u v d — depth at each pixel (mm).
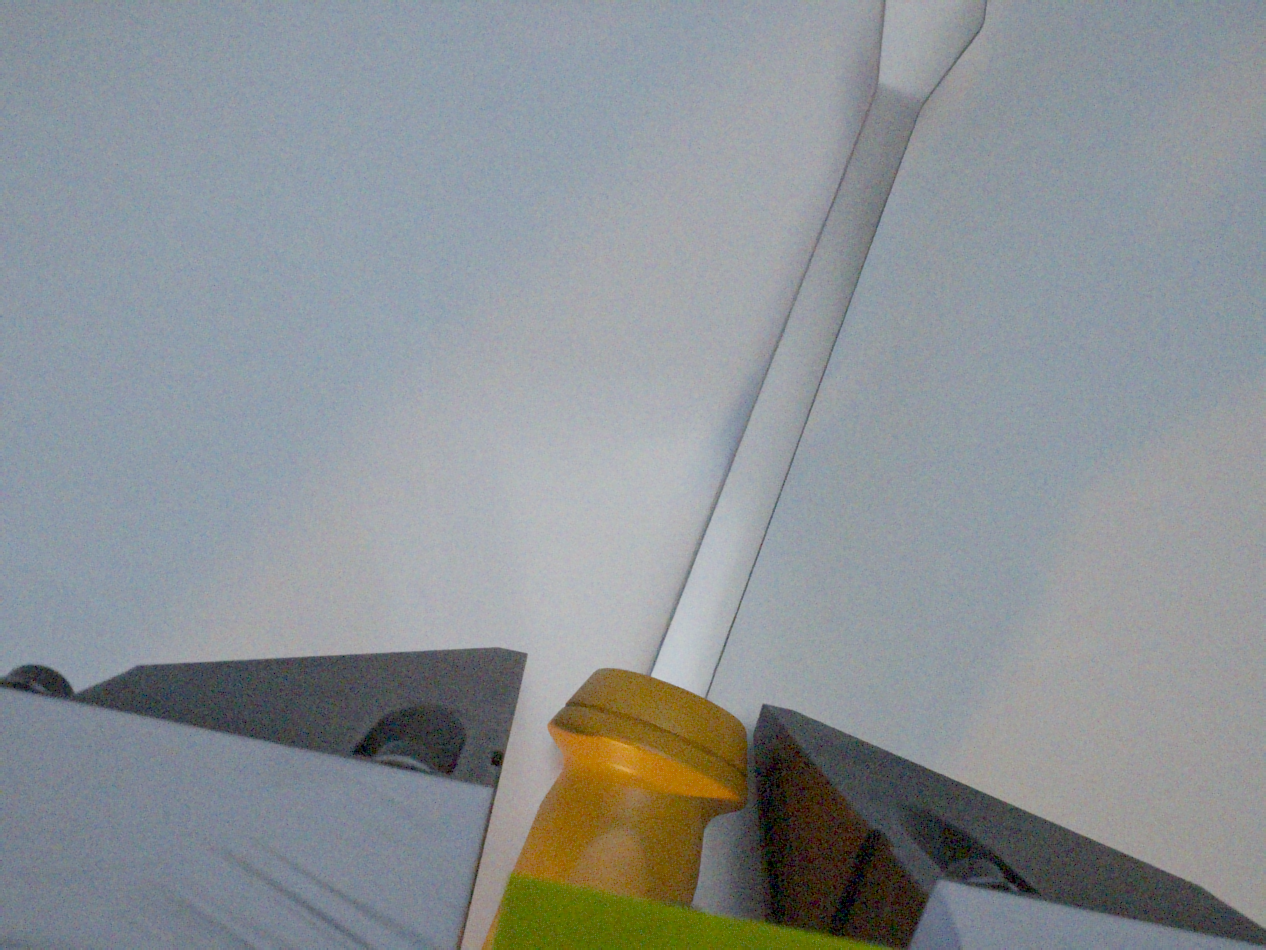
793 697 149
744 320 170
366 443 158
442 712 97
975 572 158
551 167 177
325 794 68
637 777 122
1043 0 199
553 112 181
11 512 150
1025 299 175
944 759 148
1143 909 83
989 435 166
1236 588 160
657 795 122
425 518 154
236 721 79
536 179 176
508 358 164
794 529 158
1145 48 196
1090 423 168
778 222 177
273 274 166
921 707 150
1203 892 92
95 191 169
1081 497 164
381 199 173
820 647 152
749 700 149
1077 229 181
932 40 170
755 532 140
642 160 179
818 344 151
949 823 97
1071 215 182
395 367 162
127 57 178
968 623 155
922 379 169
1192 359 174
